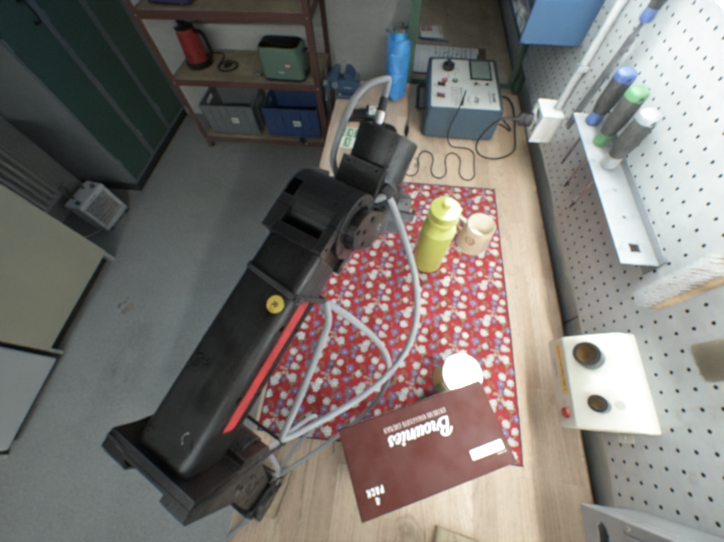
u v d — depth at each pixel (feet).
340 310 0.905
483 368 2.154
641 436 1.420
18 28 4.257
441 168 3.052
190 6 4.944
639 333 1.493
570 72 2.330
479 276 2.488
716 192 1.187
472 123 3.034
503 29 4.287
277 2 4.933
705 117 1.254
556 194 2.385
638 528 1.083
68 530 4.082
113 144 5.990
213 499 0.674
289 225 0.730
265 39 5.483
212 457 0.711
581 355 1.559
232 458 0.791
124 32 5.945
